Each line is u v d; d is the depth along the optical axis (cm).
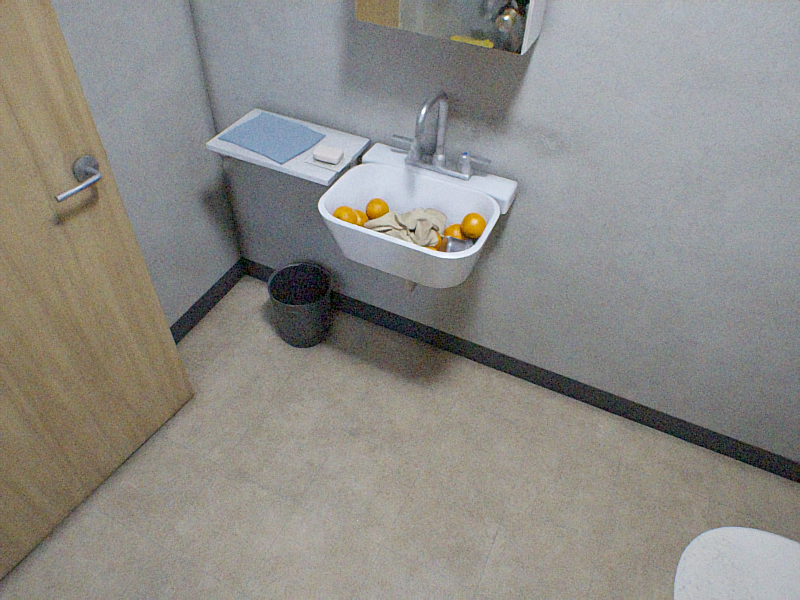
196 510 180.6
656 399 197.5
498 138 160.7
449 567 170.9
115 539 173.2
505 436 203.1
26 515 161.6
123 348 170.0
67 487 171.7
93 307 154.5
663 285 167.6
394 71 161.3
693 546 131.7
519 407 211.8
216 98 197.2
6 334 134.9
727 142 134.8
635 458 198.3
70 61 122.7
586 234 168.1
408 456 196.5
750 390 177.7
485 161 160.5
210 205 219.1
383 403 211.3
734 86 126.6
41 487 162.6
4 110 114.9
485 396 214.8
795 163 131.1
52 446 160.5
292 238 227.3
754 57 121.4
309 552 172.7
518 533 178.8
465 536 177.7
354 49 162.3
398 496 186.2
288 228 224.5
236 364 221.7
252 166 211.0
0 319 132.1
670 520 182.8
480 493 187.8
